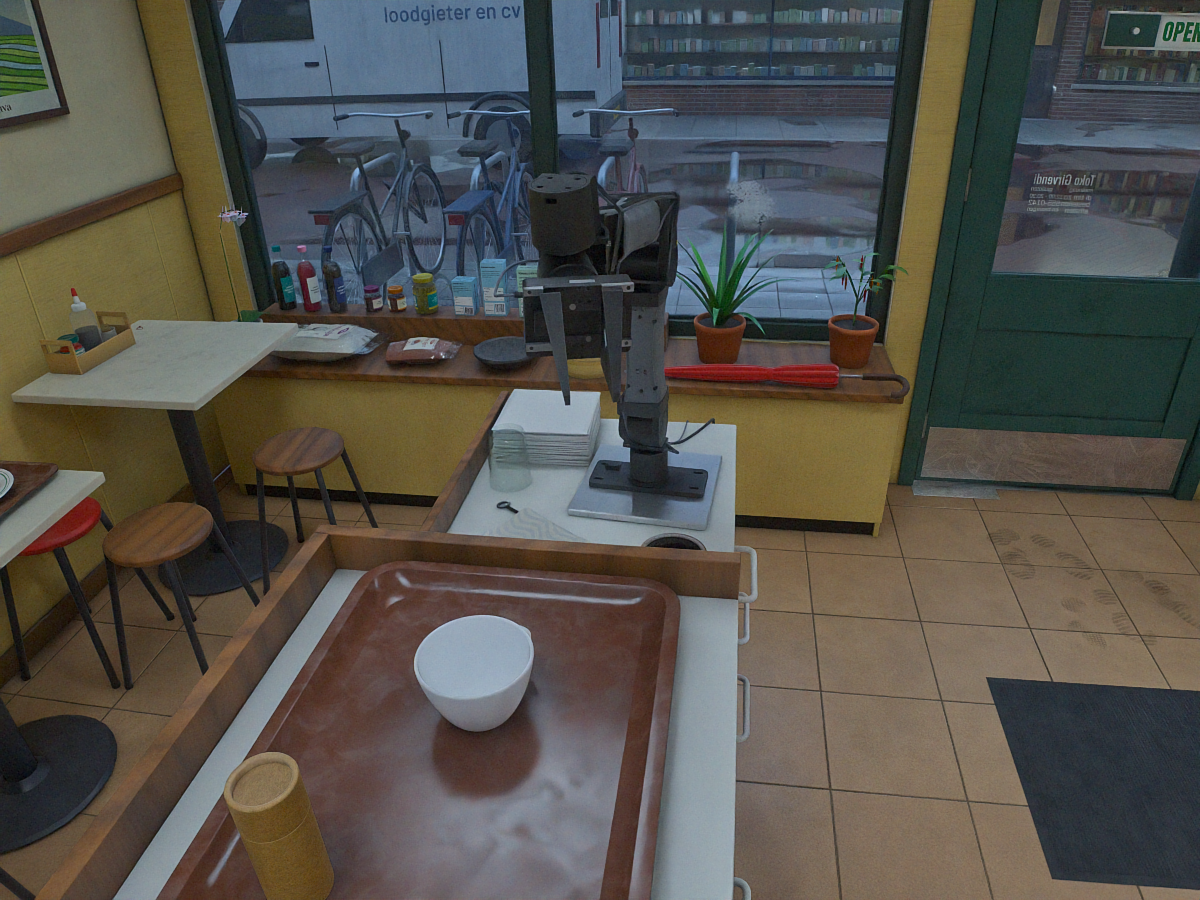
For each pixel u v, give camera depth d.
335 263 2.882
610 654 0.738
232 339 2.488
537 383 2.625
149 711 2.146
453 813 0.596
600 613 0.787
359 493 2.666
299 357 2.745
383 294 4.681
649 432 1.243
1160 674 2.171
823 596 2.505
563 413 1.448
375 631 0.771
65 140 2.359
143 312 2.745
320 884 0.528
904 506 2.929
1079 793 1.850
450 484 1.275
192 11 2.609
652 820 0.567
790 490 2.705
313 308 2.950
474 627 0.697
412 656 0.741
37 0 2.184
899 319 2.754
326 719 0.677
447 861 0.561
